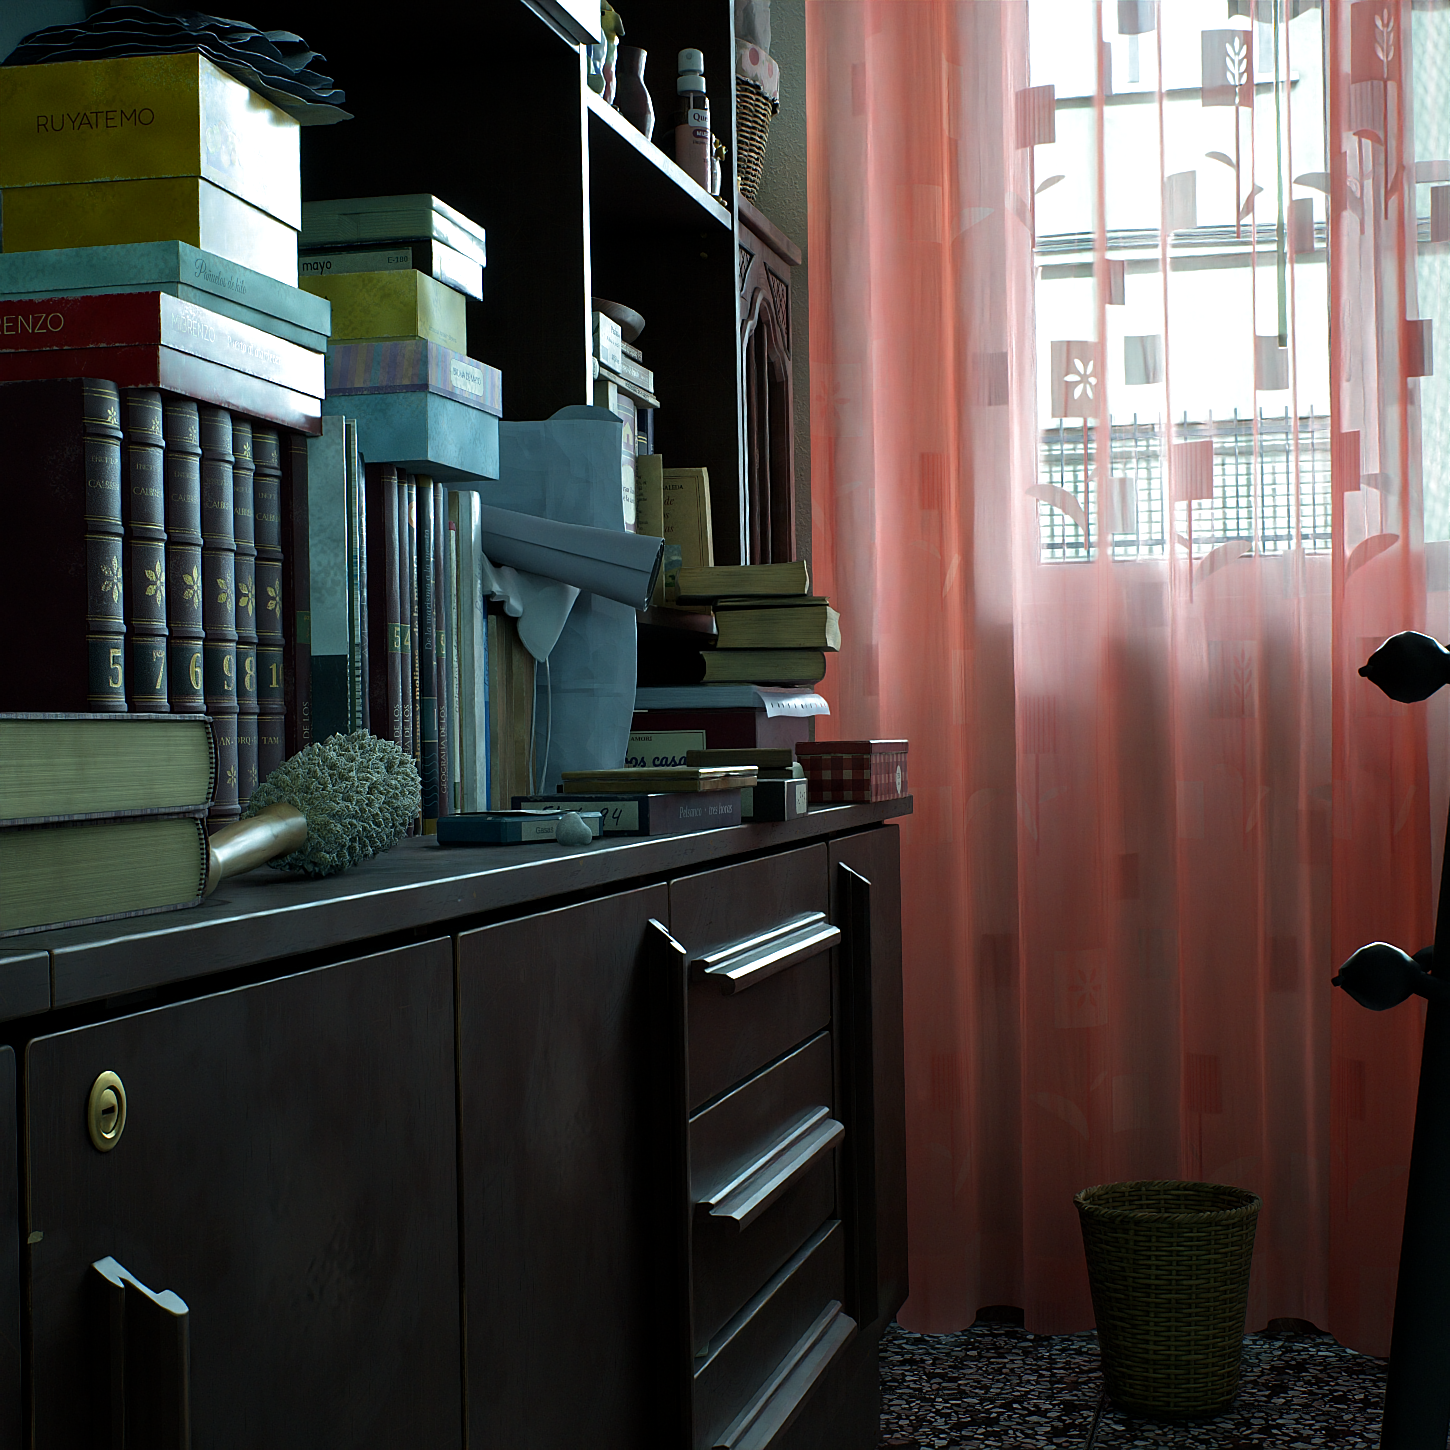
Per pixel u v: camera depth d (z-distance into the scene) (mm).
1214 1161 3068
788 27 3366
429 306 1777
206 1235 1003
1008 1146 3251
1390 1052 2981
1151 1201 2965
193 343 1402
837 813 2315
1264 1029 3123
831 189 3259
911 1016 3134
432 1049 1266
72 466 1323
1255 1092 3074
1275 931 3137
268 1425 1058
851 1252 2375
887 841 2663
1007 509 3236
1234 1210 2783
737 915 1952
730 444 2787
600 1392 1550
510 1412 1376
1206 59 3079
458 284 1836
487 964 1354
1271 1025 3134
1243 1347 3120
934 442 3131
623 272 2816
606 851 1547
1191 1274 2774
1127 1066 3171
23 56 1500
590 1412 1528
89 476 1324
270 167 1534
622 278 2816
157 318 1361
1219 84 3077
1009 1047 3249
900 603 3131
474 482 2188
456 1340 1292
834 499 3257
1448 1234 720
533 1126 1428
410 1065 1235
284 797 1243
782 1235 2093
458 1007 1308
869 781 2428
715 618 2501
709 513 2750
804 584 2468
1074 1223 3099
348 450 1616
